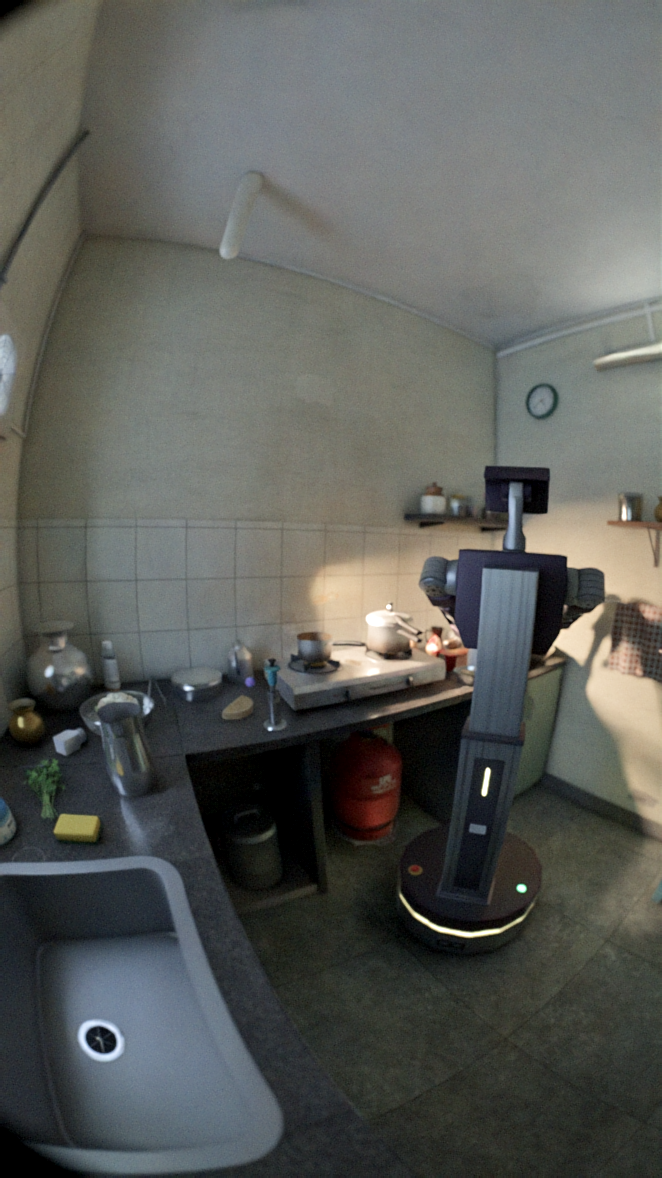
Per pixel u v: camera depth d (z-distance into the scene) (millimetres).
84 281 911
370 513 1819
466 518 1864
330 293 1548
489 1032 571
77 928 350
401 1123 257
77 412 1031
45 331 853
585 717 1800
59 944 308
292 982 750
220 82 374
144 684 1251
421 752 1812
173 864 489
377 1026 610
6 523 844
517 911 900
